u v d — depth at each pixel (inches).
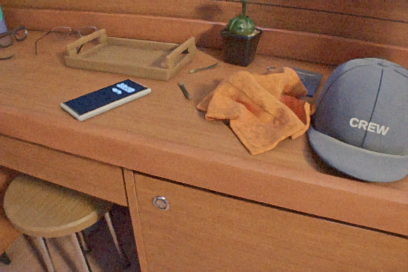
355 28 27.04
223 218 18.05
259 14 29.36
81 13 34.79
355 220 14.35
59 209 29.15
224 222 18.21
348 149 16.18
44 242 34.50
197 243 20.18
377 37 26.76
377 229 15.11
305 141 18.14
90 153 18.21
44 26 37.53
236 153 17.08
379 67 16.84
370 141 15.92
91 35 29.45
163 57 28.85
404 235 14.75
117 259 44.35
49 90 23.41
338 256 16.67
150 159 16.74
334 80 17.56
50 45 32.99
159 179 18.20
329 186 13.98
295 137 18.20
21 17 37.99
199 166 15.83
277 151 17.28
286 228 16.83
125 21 33.53
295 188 14.55
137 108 21.11
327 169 16.00
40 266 42.64
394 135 15.58
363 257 16.10
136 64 27.31
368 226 14.28
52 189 31.41
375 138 15.77
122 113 20.52
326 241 16.37
